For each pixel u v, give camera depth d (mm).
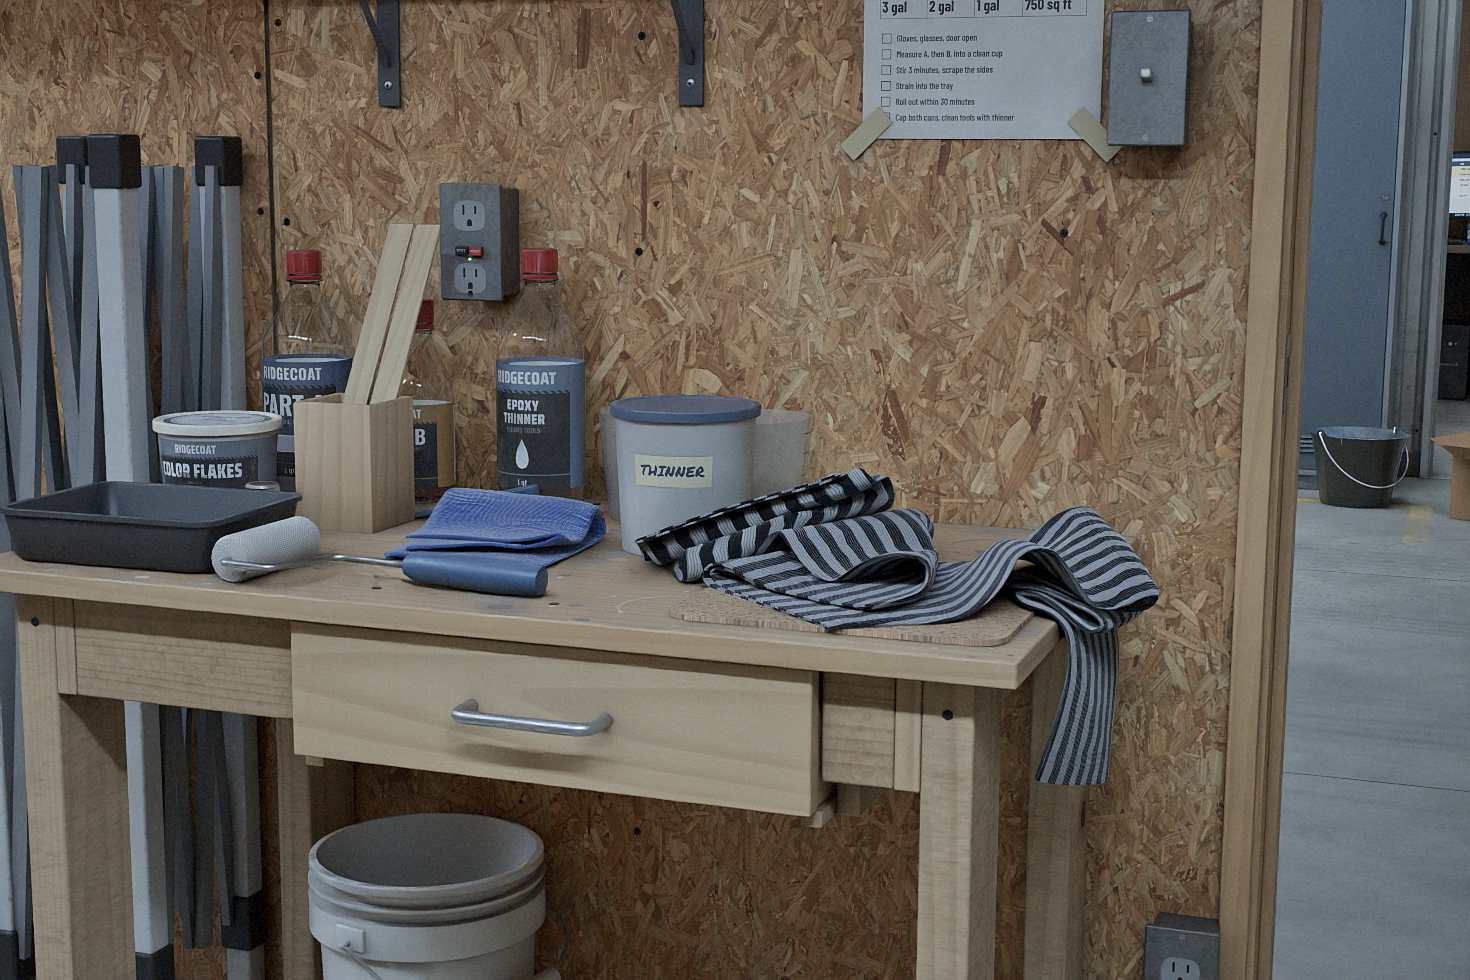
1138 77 1726
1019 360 1847
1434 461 7811
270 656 1613
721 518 1633
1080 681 1502
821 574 1570
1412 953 2966
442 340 2048
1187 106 1751
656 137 1936
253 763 2171
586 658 1497
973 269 1849
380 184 2045
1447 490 7127
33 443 1982
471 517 1770
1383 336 6956
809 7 1865
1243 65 1741
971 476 1879
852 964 1994
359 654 1564
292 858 2092
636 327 1972
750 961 2033
